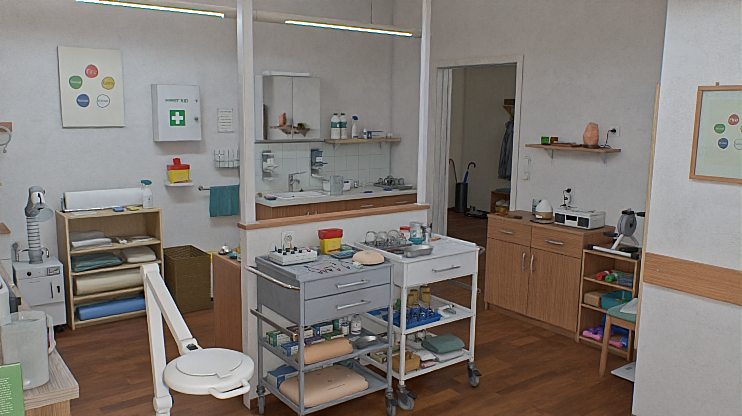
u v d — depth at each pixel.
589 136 4.583
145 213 5.185
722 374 2.942
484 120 9.735
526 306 4.853
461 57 5.752
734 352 2.890
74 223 4.863
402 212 3.933
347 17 6.146
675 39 2.985
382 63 6.483
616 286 4.219
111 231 5.041
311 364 3.064
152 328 1.593
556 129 4.984
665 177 3.082
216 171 5.536
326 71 6.085
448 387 3.755
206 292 5.111
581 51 4.743
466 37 5.680
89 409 3.425
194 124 5.201
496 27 5.389
